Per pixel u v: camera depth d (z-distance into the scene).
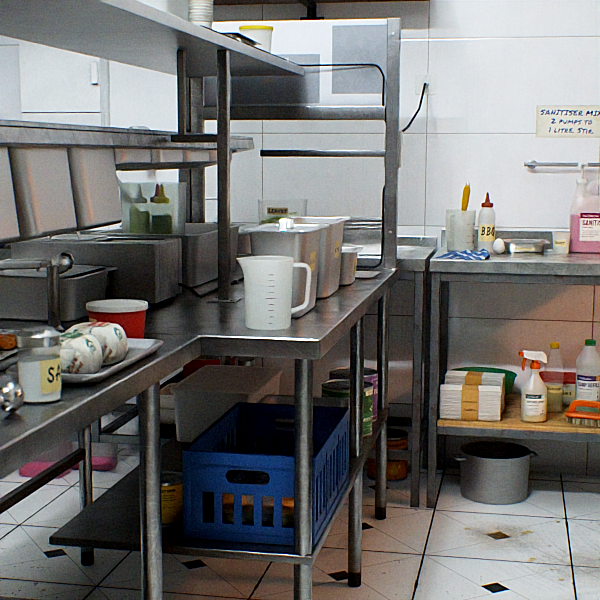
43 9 1.992
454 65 4.212
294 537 2.377
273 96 3.695
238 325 2.440
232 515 2.530
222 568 3.336
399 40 3.576
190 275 3.117
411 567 3.351
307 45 3.651
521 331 4.299
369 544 3.547
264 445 2.923
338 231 2.973
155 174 4.498
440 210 4.296
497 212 4.255
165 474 2.609
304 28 3.645
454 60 4.209
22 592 3.146
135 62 3.142
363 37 3.612
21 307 2.486
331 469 2.634
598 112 4.133
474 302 4.319
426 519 3.793
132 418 4.484
